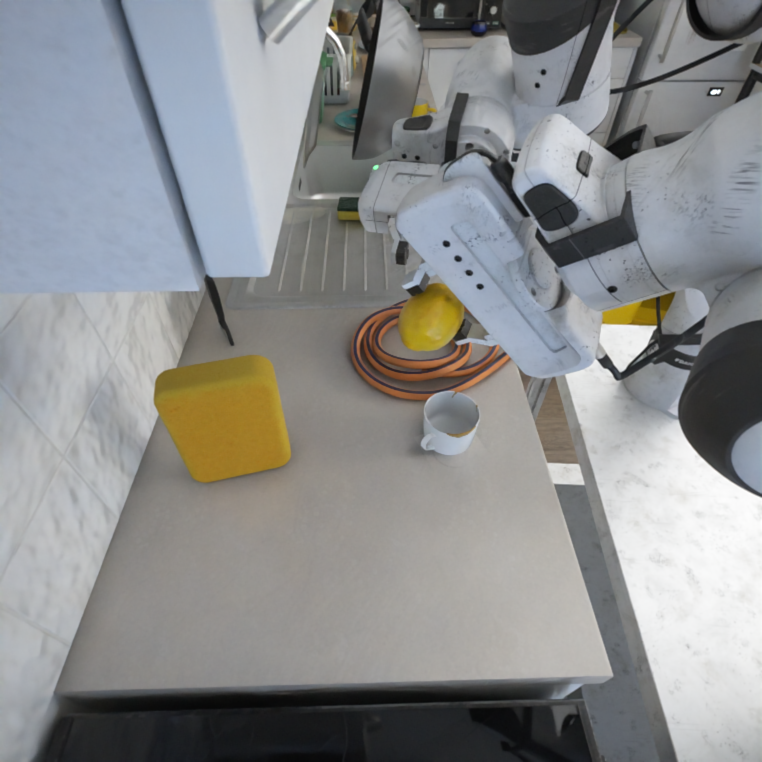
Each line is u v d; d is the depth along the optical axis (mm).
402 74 747
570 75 463
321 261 1060
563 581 578
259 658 521
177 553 601
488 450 709
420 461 696
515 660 520
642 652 680
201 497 655
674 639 683
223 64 95
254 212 118
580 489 1408
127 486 652
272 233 136
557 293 367
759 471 221
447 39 2468
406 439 723
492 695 577
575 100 483
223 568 589
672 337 886
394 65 733
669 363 913
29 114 99
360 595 567
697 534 792
